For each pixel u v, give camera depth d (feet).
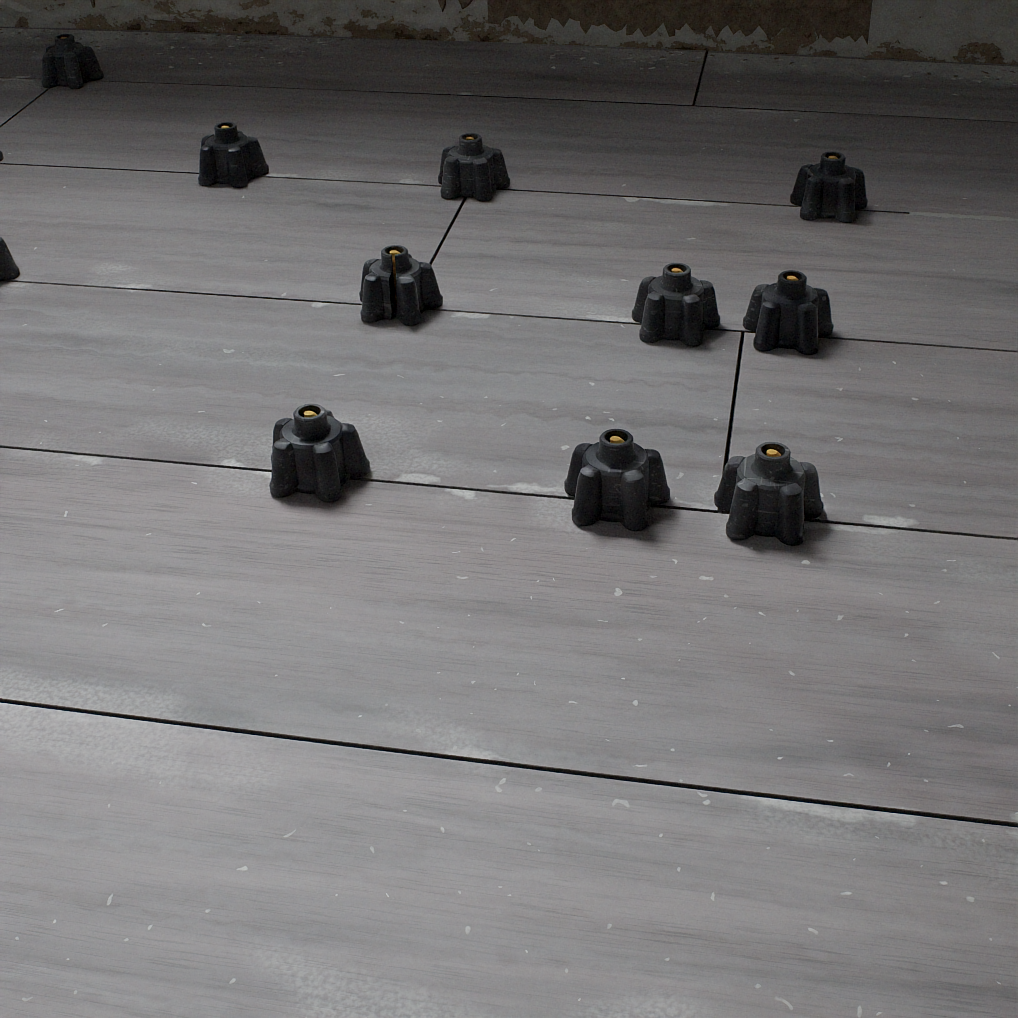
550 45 4.671
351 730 2.149
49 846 1.978
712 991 1.765
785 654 2.262
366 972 1.800
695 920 1.852
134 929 1.861
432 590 2.412
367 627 2.339
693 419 2.822
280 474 2.616
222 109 4.272
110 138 4.108
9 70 4.620
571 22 4.628
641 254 3.415
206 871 1.937
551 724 2.149
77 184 3.844
